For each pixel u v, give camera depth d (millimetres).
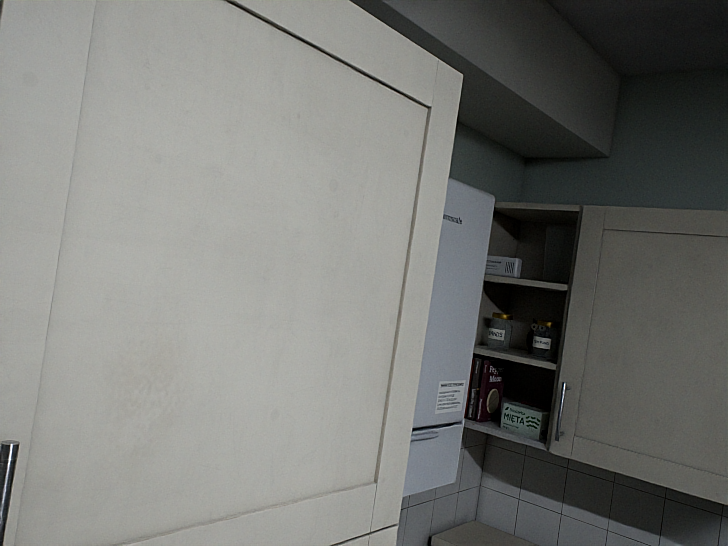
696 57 1980
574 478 2178
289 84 691
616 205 2186
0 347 492
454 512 2257
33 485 529
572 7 1765
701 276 1720
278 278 708
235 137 644
